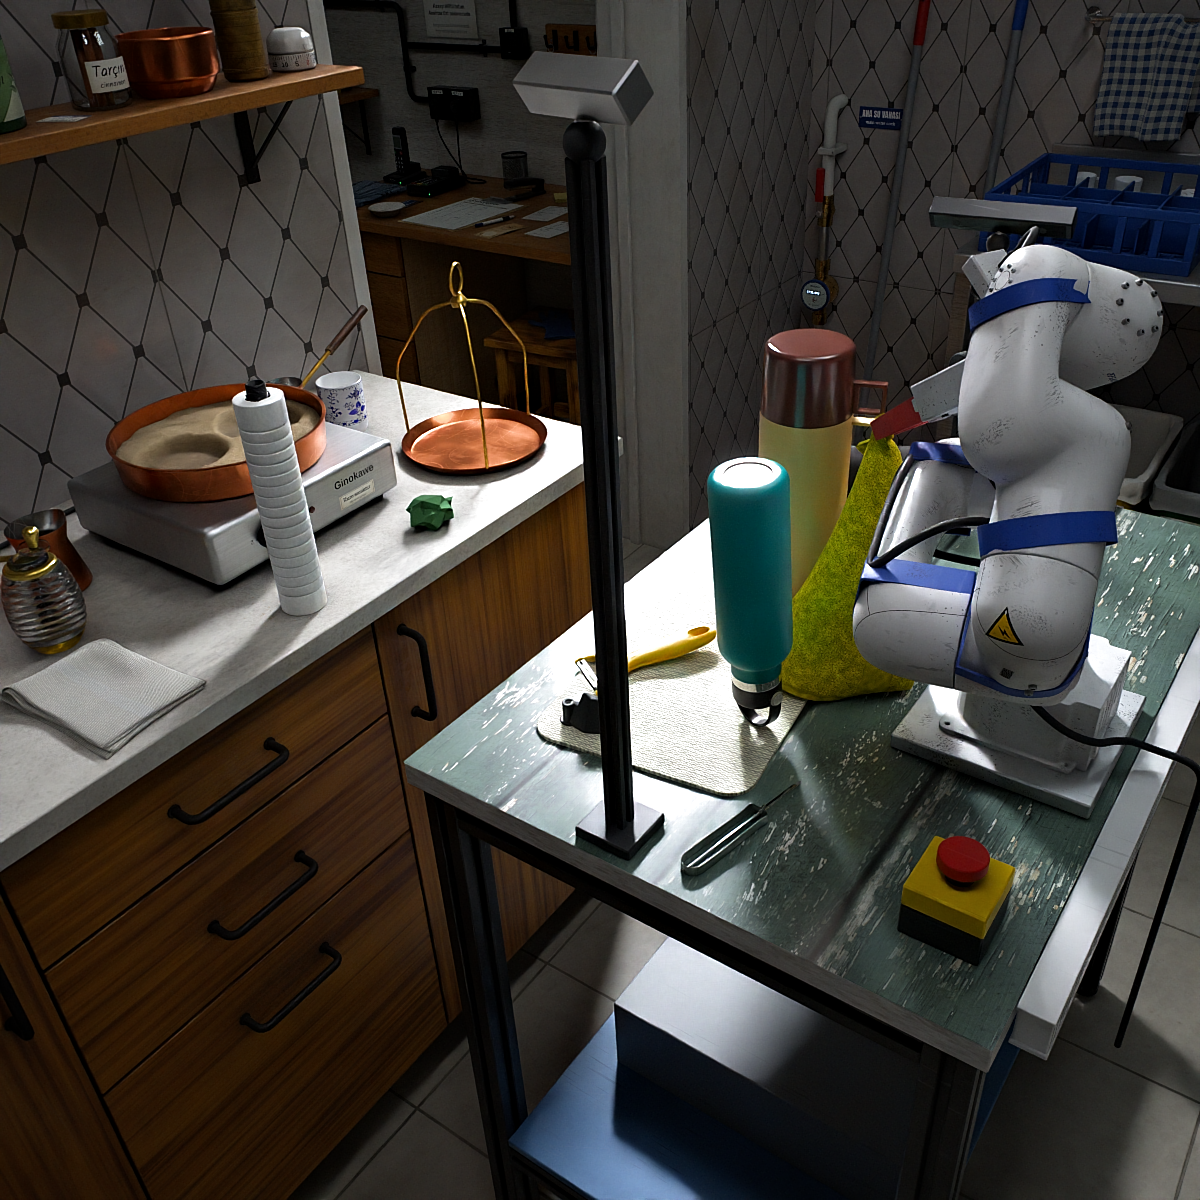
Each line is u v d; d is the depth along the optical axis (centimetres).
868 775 109.4
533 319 345.5
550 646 129.9
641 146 259.5
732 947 98.2
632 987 150.1
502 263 371.8
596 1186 140.3
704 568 141.8
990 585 78.0
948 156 284.5
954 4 267.4
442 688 150.3
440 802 116.9
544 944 201.7
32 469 150.9
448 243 315.7
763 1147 143.3
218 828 124.2
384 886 152.3
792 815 105.3
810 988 95.8
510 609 158.0
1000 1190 161.3
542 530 159.0
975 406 78.9
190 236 160.3
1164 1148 165.4
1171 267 214.1
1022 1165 164.2
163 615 130.3
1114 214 215.2
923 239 298.0
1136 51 242.9
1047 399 76.5
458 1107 175.9
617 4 245.2
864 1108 134.2
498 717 119.4
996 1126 169.4
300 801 133.8
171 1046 127.8
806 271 321.7
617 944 201.0
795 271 318.4
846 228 308.8
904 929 92.8
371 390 184.5
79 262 148.1
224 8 143.4
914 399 95.8
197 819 116.5
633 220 270.1
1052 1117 170.2
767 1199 138.0
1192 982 189.0
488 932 128.3
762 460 102.0
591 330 77.8
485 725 118.4
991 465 78.8
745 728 115.5
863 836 102.7
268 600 132.0
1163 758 110.0
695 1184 140.0
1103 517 77.5
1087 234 221.9
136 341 158.0
